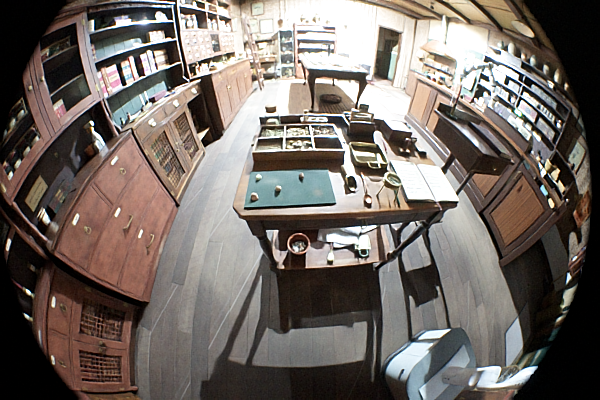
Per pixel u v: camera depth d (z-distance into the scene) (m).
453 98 1.335
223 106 2.023
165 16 0.784
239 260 1.072
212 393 0.444
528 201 0.480
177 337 0.667
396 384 0.367
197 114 1.848
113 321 0.467
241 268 1.035
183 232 1.204
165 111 1.082
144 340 0.575
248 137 2.114
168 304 0.809
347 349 0.677
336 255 0.873
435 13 1.570
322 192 0.443
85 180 0.407
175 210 1.309
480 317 0.538
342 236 0.934
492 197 0.973
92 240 0.433
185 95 1.327
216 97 1.769
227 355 0.648
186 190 1.518
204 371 0.546
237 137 2.133
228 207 1.372
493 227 0.935
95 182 0.484
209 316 0.804
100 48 0.334
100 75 0.447
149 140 0.949
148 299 0.783
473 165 0.417
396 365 0.474
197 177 1.638
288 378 0.572
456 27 1.421
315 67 1.996
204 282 0.953
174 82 1.460
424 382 0.281
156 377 0.403
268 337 0.747
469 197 1.327
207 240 1.166
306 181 0.470
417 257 1.012
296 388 0.525
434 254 1.003
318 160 0.537
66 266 0.302
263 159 0.538
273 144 0.576
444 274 0.880
